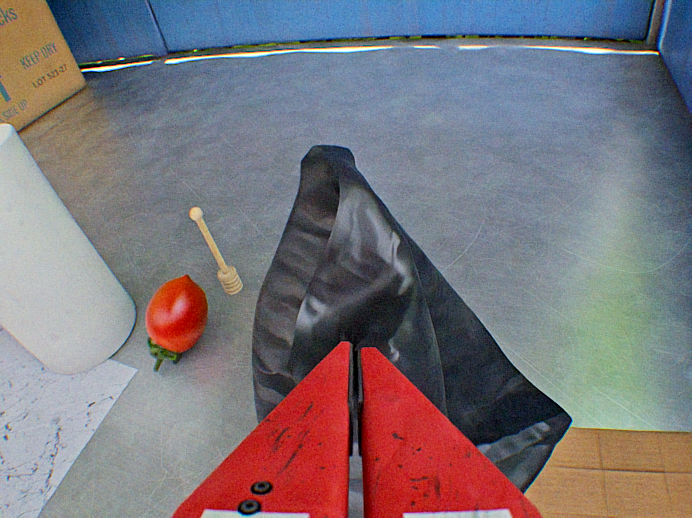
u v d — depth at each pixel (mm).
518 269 420
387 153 611
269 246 504
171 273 497
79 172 741
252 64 1001
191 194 616
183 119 826
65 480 328
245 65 1005
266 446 91
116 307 417
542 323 371
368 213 183
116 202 638
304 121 727
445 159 578
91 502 312
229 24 1089
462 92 719
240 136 726
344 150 218
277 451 89
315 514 69
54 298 351
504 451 275
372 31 981
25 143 917
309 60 954
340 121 706
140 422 361
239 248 510
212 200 595
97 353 404
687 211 439
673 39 658
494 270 424
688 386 305
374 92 770
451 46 890
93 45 1288
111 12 1175
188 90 947
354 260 185
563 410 298
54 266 344
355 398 220
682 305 357
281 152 661
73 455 343
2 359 437
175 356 387
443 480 78
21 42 945
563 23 824
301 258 218
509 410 304
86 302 379
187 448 338
